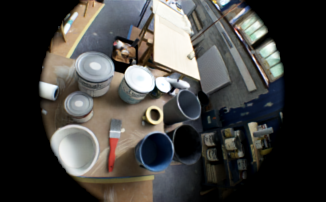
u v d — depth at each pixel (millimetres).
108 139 490
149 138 586
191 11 3592
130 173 473
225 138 1454
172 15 1672
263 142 1024
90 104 409
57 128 394
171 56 1135
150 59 1822
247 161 1268
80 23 1564
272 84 1326
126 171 469
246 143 1470
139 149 433
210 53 2378
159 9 1519
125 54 1180
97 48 1557
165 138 527
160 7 1578
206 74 2356
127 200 969
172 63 1091
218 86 2028
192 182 1438
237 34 1925
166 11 1624
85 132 381
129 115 594
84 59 431
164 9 1623
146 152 553
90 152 398
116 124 525
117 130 515
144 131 600
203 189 1470
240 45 1884
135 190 1058
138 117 616
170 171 1356
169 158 489
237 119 1685
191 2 3605
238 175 1223
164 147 547
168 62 1062
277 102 1224
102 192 893
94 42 1570
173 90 1114
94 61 452
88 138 416
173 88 1088
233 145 1287
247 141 1466
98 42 1609
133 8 2575
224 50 2189
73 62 543
